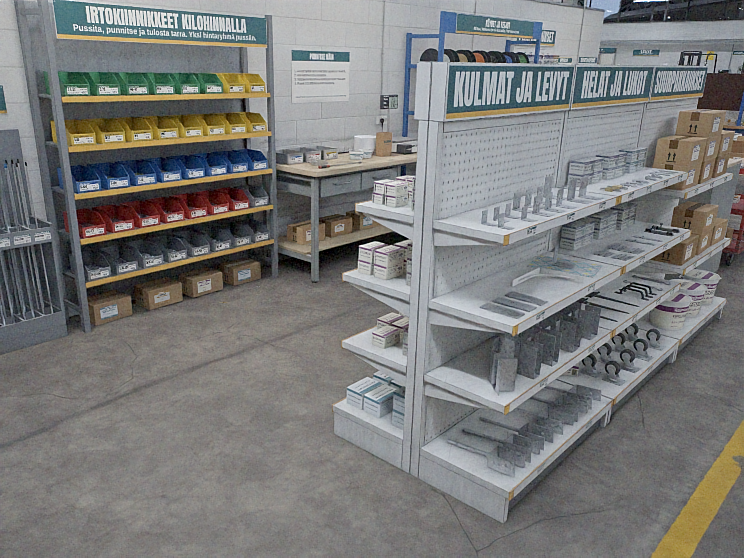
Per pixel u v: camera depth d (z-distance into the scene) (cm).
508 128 268.2
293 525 250.6
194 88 435.7
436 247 248.9
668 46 2983.5
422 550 239.6
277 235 520.5
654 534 251.6
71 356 385.1
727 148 427.6
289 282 520.3
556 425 287.0
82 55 407.3
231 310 460.0
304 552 237.3
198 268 509.9
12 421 316.9
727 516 263.1
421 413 270.2
